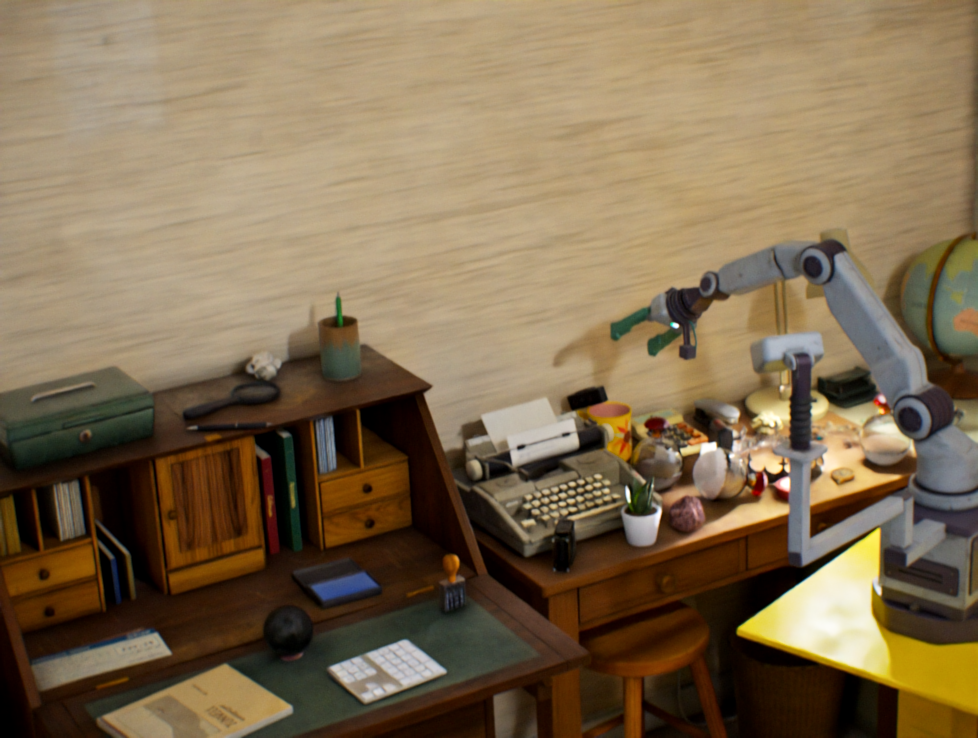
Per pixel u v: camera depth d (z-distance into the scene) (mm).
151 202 3229
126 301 3259
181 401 3265
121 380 3139
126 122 3167
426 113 3443
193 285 3313
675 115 3719
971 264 3887
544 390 3754
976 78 4085
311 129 3339
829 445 3741
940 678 2984
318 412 3186
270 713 2810
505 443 3569
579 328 3753
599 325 3775
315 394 3266
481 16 3442
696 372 3934
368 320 3508
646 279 3800
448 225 3535
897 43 3947
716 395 3979
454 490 3265
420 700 2850
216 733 2764
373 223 3455
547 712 3364
